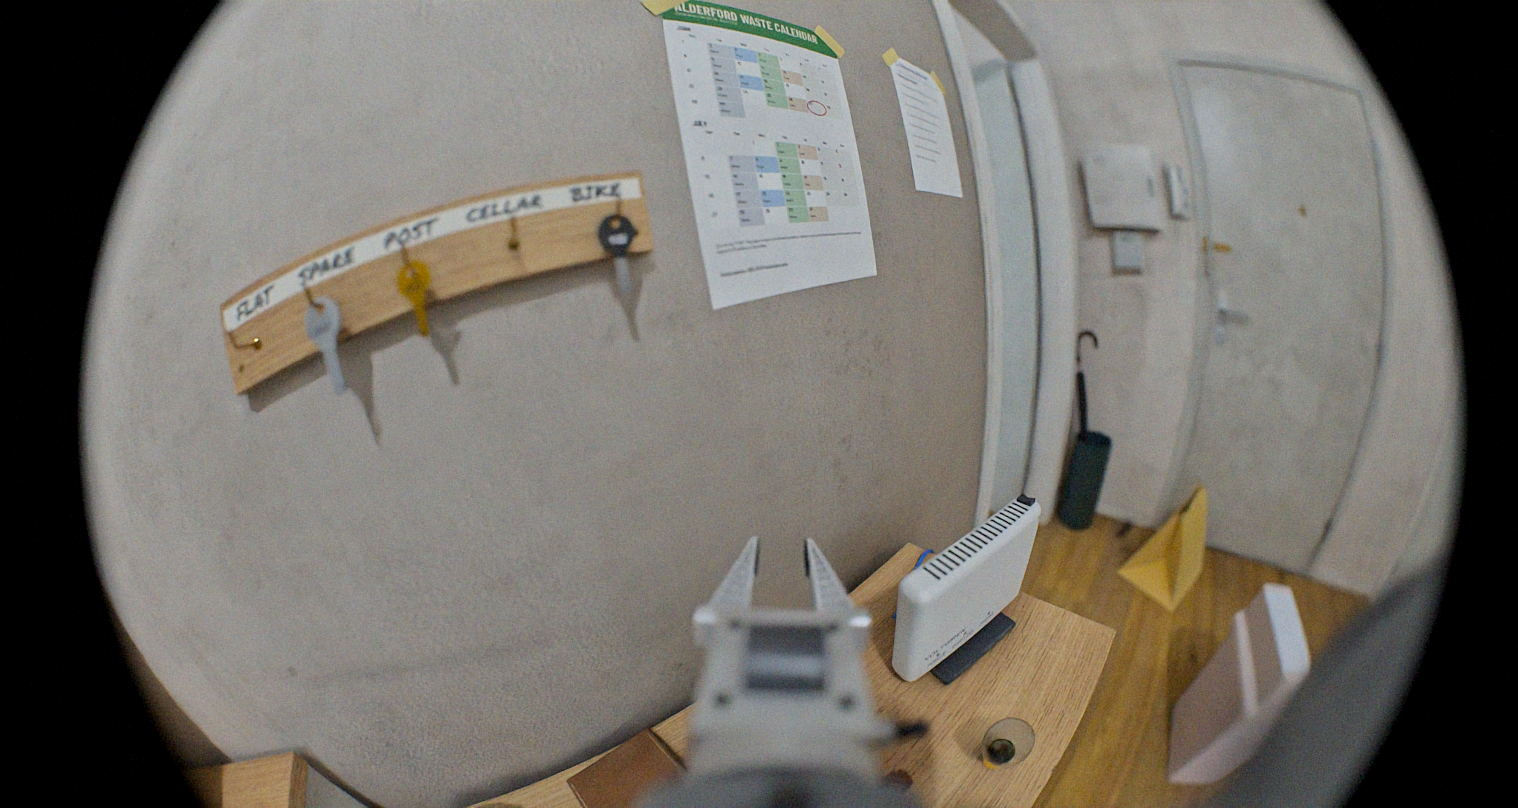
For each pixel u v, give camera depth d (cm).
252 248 7.0
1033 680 28.9
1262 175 42.3
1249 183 49.0
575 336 23.6
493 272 18.2
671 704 34.7
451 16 10.4
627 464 27.7
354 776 10.9
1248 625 35.6
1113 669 77.0
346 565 14.6
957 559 29.9
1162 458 116.0
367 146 11.0
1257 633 30.9
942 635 30.7
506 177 17.9
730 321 30.8
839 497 44.2
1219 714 30.1
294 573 11.4
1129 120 79.2
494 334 20.1
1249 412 76.7
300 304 10.3
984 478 72.4
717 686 11.7
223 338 6.6
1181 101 56.1
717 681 12.0
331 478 13.9
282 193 7.6
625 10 17.9
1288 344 55.3
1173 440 110.1
